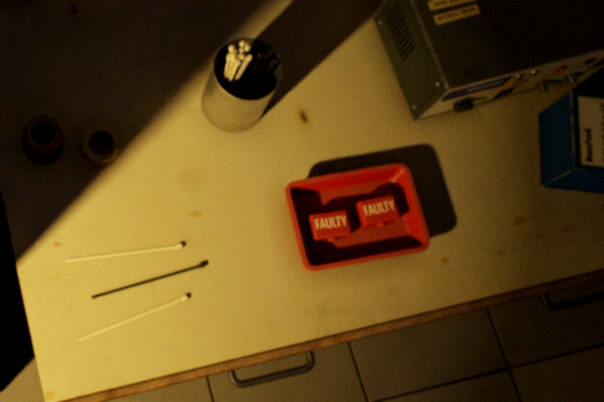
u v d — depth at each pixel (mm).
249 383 1089
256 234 1009
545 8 974
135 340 973
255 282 993
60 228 1008
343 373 1852
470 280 997
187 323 979
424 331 1879
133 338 974
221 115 1008
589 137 968
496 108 1058
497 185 1030
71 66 1066
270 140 1042
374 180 1025
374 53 1076
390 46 1053
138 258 1000
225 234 1009
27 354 1855
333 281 995
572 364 1863
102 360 966
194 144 1040
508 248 1008
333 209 1017
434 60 957
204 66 1069
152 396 1833
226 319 981
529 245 1010
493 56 956
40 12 1087
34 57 1069
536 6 974
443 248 1007
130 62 1069
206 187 1025
